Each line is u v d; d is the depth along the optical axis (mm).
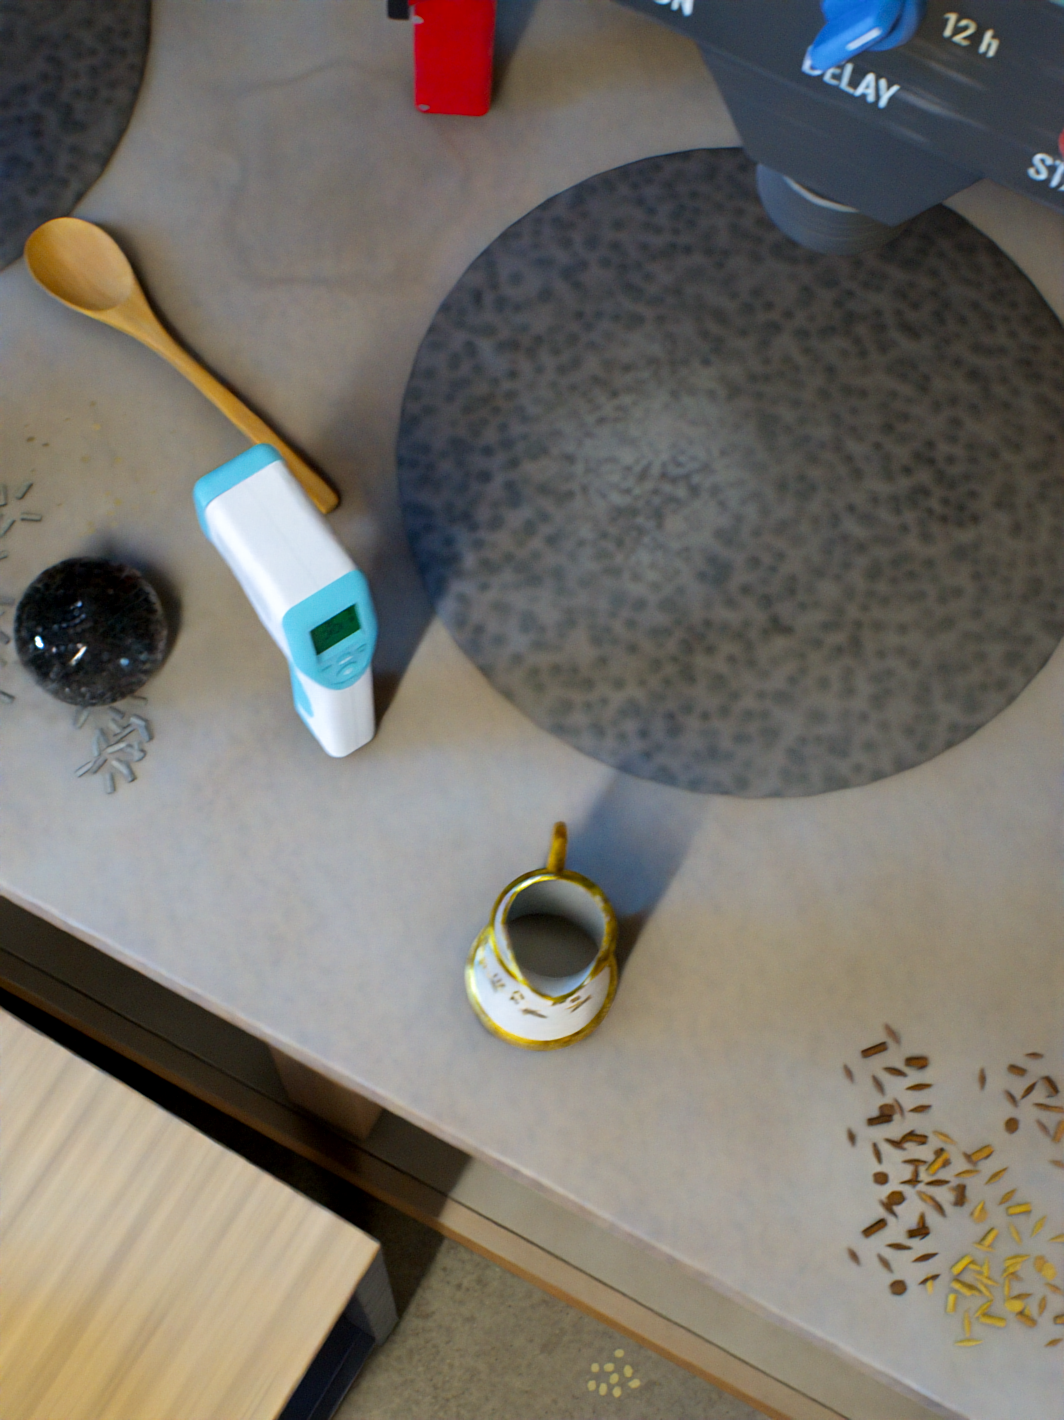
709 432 1088
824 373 1096
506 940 880
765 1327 1487
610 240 1116
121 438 1093
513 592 1066
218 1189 1169
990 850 1035
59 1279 1157
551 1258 1500
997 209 1124
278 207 1127
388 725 1053
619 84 1145
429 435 1088
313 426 1094
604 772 1046
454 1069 1009
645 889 1031
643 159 1130
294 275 1116
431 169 1132
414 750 1049
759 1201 992
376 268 1117
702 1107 1004
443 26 1068
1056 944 1023
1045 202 722
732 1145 999
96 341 1107
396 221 1124
